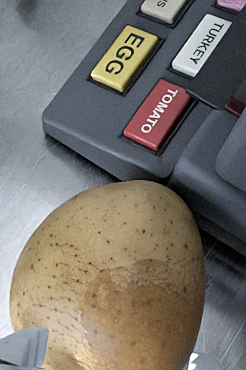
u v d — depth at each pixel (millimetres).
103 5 334
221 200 256
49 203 306
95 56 303
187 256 252
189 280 249
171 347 238
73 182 309
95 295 237
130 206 251
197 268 255
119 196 255
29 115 316
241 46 266
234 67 264
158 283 241
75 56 326
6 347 181
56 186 308
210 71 262
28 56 324
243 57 265
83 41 328
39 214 304
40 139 313
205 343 295
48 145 313
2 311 292
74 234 248
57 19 330
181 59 289
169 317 238
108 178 311
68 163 311
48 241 253
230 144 215
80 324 237
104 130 286
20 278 255
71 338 241
